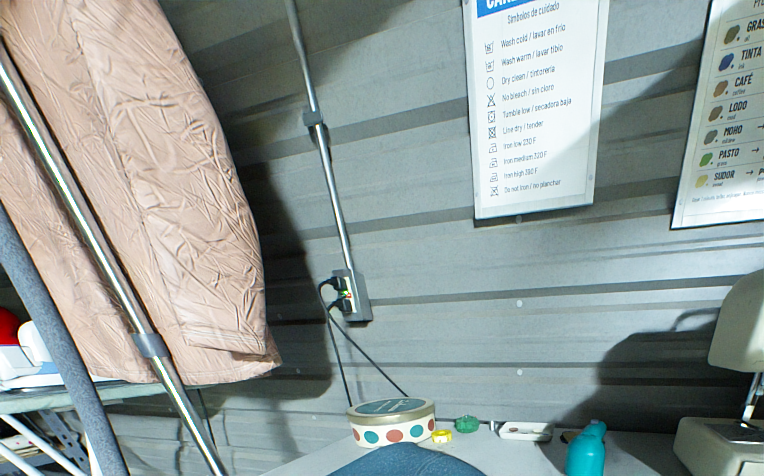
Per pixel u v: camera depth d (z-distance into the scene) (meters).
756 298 0.294
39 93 0.371
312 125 0.558
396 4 0.472
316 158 0.597
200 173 0.375
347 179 0.583
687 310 0.536
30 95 0.379
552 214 0.540
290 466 0.495
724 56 0.398
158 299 0.466
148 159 0.340
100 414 0.422
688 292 0.539
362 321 0.711
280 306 0.752
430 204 0.567
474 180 0.525
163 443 1.178
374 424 0.539
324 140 0.553
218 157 0.387
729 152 0.435
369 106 0.524
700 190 0.460
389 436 0.552
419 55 0.479
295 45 0.497
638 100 0.442
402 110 0.515
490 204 0.537
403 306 0.685
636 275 0.533
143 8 0.324
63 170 0.397
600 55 0.424
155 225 0.354
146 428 1.129
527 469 0.463
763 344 0.297
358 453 0.546
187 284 0.382
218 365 0.509
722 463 0.330
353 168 0.572
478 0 0.433
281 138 0.581
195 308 0.392
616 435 0.612
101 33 0.303
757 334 0.297
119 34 0.311
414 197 0.568
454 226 0.588
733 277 0.503
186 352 0.502
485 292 0.612
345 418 0.879
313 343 0.769
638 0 0.399
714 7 0.382
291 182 0.612
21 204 0.440
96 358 0.532
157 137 0.343
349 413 0.558
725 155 0.438
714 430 0.388
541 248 0.552
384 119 0.530
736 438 0.356
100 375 0.543
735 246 0.482
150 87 0.333
